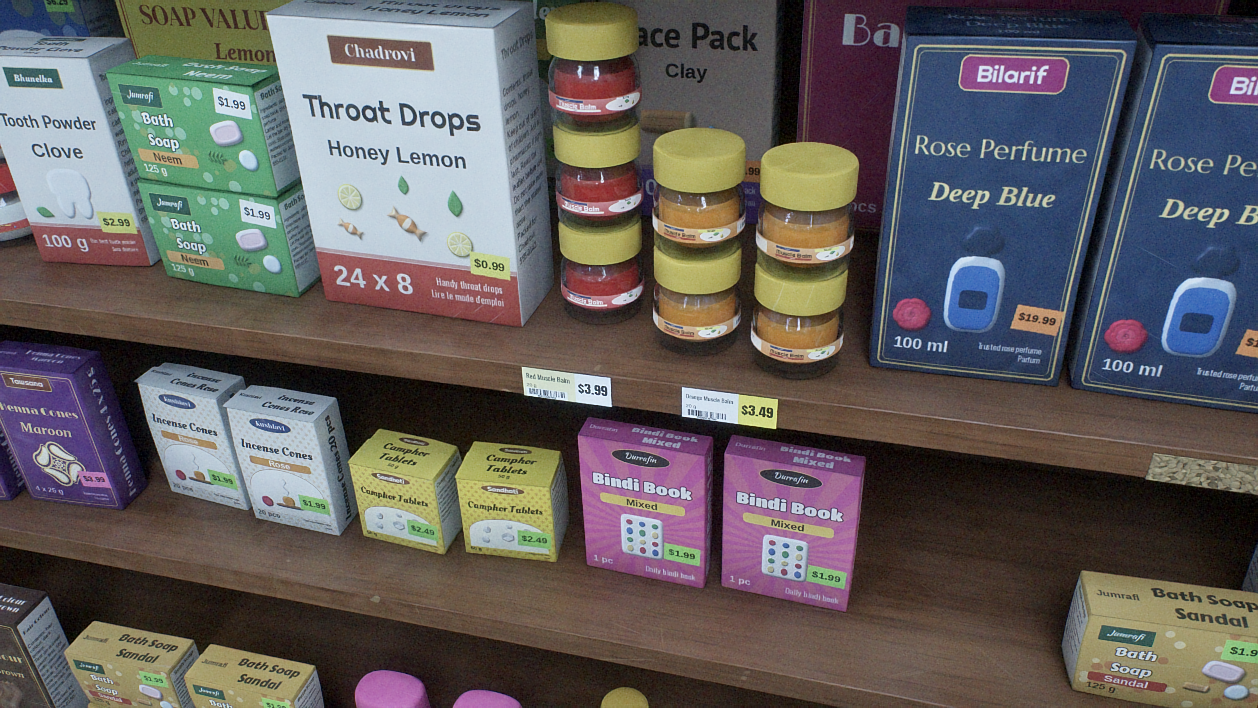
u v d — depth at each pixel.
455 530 0.655
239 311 0.548
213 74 0.512
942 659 0.566
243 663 0.751
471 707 0.701
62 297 0.566
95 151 0.556
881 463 0.710
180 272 0.576
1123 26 0.399
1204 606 0.517
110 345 0.871
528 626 0.596
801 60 0.560
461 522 0.662
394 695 0.712
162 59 0.538
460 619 0.608
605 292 0.516
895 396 0.465
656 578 0.622
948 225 0.439
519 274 0.510
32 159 0.565
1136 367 0.451
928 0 0.527
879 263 0.457
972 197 0.430
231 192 0.535
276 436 0.631
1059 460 0.446
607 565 0.629
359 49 0.469
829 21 0.545
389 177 0.500
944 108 0.414
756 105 0.579
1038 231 0.431
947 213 0.436
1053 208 0.425
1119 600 0.522
